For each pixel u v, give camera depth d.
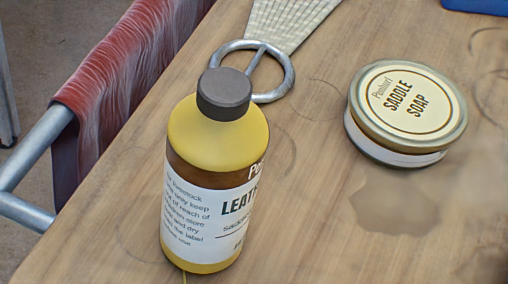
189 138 0.458
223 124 0.452
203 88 0.441
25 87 1.767
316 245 0.598
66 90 0.764
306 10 0.767
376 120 0.638
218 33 0.749
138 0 0.868
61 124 0.754
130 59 0.838
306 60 0.734
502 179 0.657
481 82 0.733
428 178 0.651
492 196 0.644
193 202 0.491
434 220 0.623
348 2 0.796
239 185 0.476
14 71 1.797
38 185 1.591
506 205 0.639
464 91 0.723
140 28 0.847
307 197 0.628
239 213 0.509
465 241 0.612
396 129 0.633
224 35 0.748
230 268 0.579
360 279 0.581
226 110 0.437
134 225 0.597
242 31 0.753
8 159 0.714
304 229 0.607
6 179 0.699
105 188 0.618
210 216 0.500
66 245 0.580
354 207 0.625
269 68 0.723
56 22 1.918
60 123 0.752
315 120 0.684
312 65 0.730
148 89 0.942
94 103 0.785
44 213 0.679
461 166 0.663
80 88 0.771
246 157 0.459
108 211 0.603
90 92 0.779
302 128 0.677
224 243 0.534
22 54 1.836
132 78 0.883
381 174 0.650
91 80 0.787
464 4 0.791
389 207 0.628
